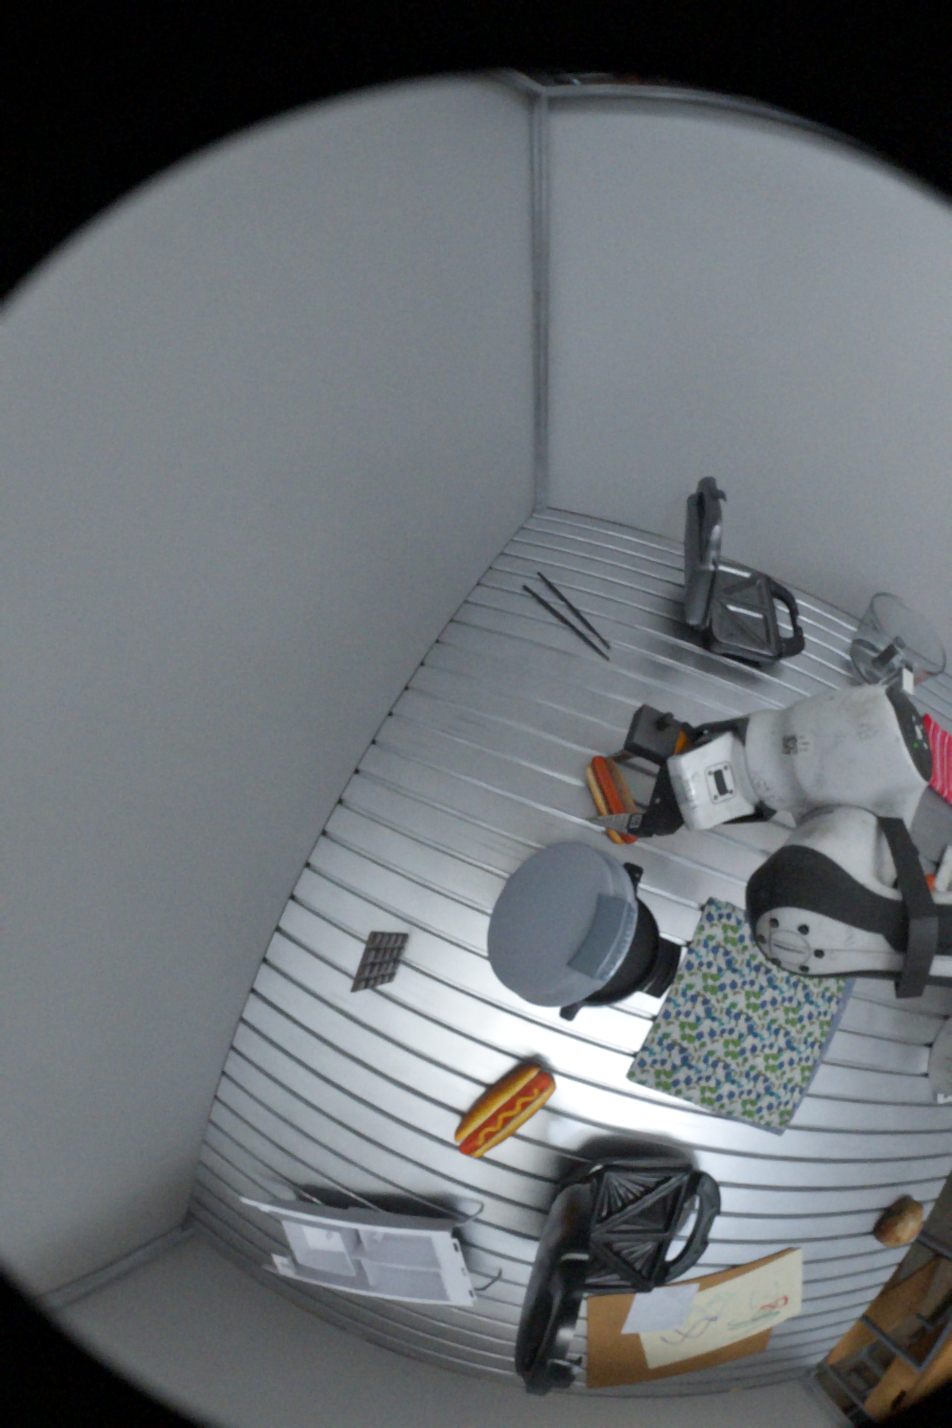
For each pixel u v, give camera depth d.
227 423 0.175
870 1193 0.304
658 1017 0.450
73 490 0.100
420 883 0.529
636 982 0.360
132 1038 0.249
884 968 0.180
